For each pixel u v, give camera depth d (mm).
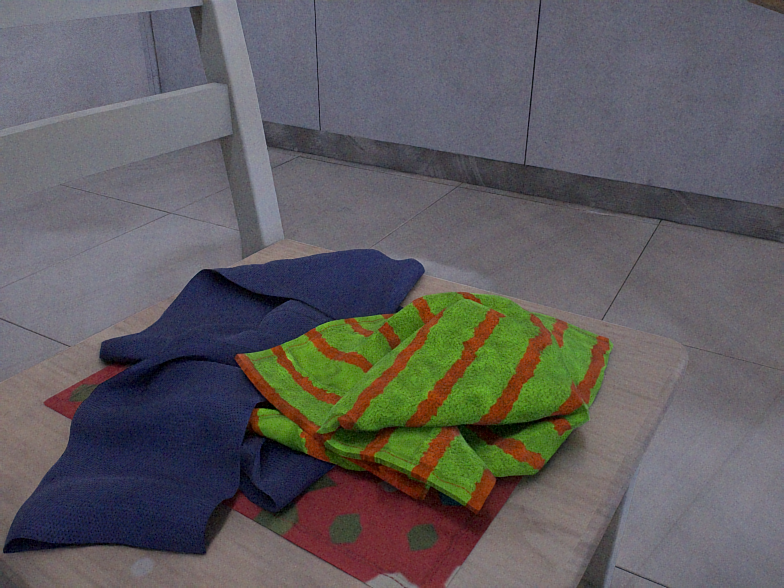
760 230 1825
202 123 621
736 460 1088
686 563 915
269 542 365
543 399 402
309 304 549
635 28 1768
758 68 1672
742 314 1487
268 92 2420
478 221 1930
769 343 1387
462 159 2167
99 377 492
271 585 342
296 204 2034
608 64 1835
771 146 1726
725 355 1351
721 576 897
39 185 515
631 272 1659
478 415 398
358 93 2245
